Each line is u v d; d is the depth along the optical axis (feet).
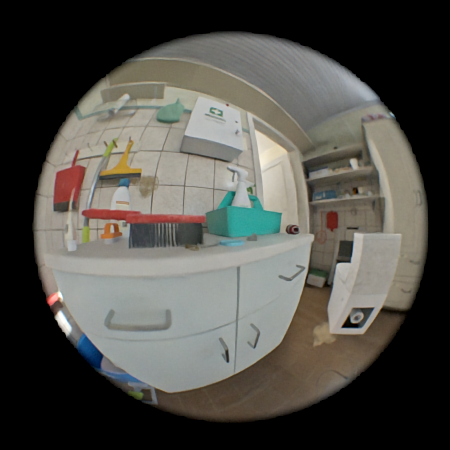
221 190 1.835
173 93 1.001
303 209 3.882
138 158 1.053
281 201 4.848
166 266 0.340
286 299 0.893
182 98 1.165
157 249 0.466
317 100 1.382
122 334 0.177
